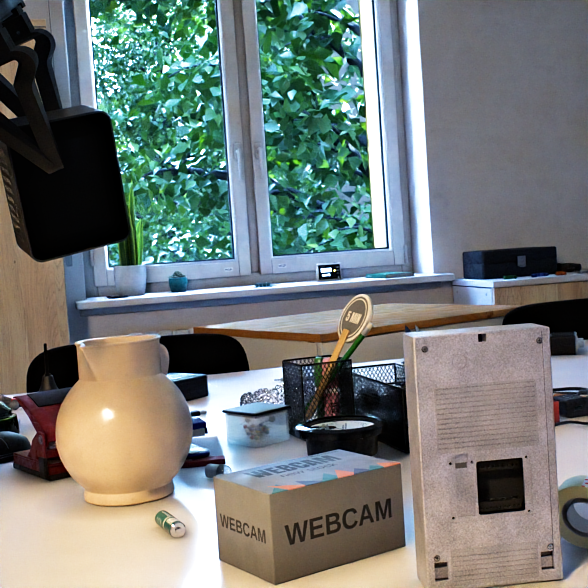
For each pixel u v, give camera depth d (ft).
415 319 8.657
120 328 13.296
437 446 2.309
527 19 14.580
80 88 13.762
